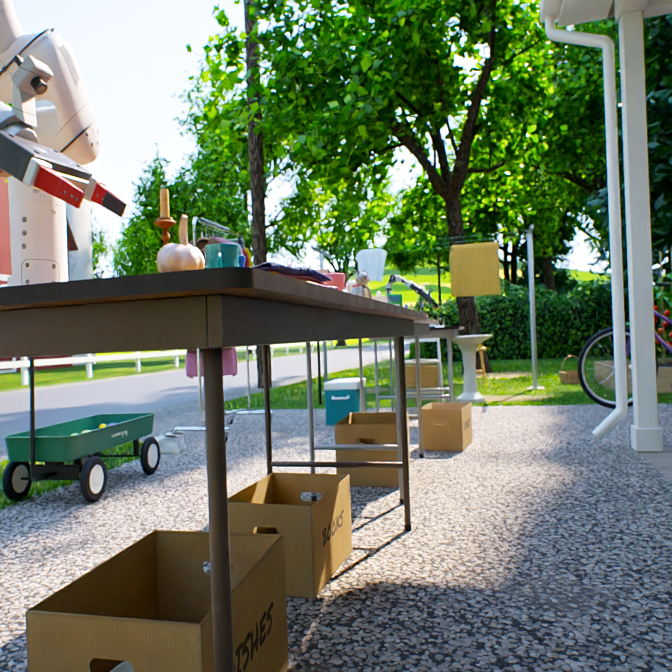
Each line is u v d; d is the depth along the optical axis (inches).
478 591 67.84
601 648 54.62
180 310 27.24
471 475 122.68
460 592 67.81
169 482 129.72
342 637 58.94
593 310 573.17
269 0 328.97
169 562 57.01
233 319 27.77
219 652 28.93
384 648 56.48
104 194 31.20
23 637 62.19
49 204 42.02
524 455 139.54
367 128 405.19
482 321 600.81
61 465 117.47
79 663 39.74
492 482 116.19
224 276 24.44
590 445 147.42
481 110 496.85
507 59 399.85
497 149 458.26
